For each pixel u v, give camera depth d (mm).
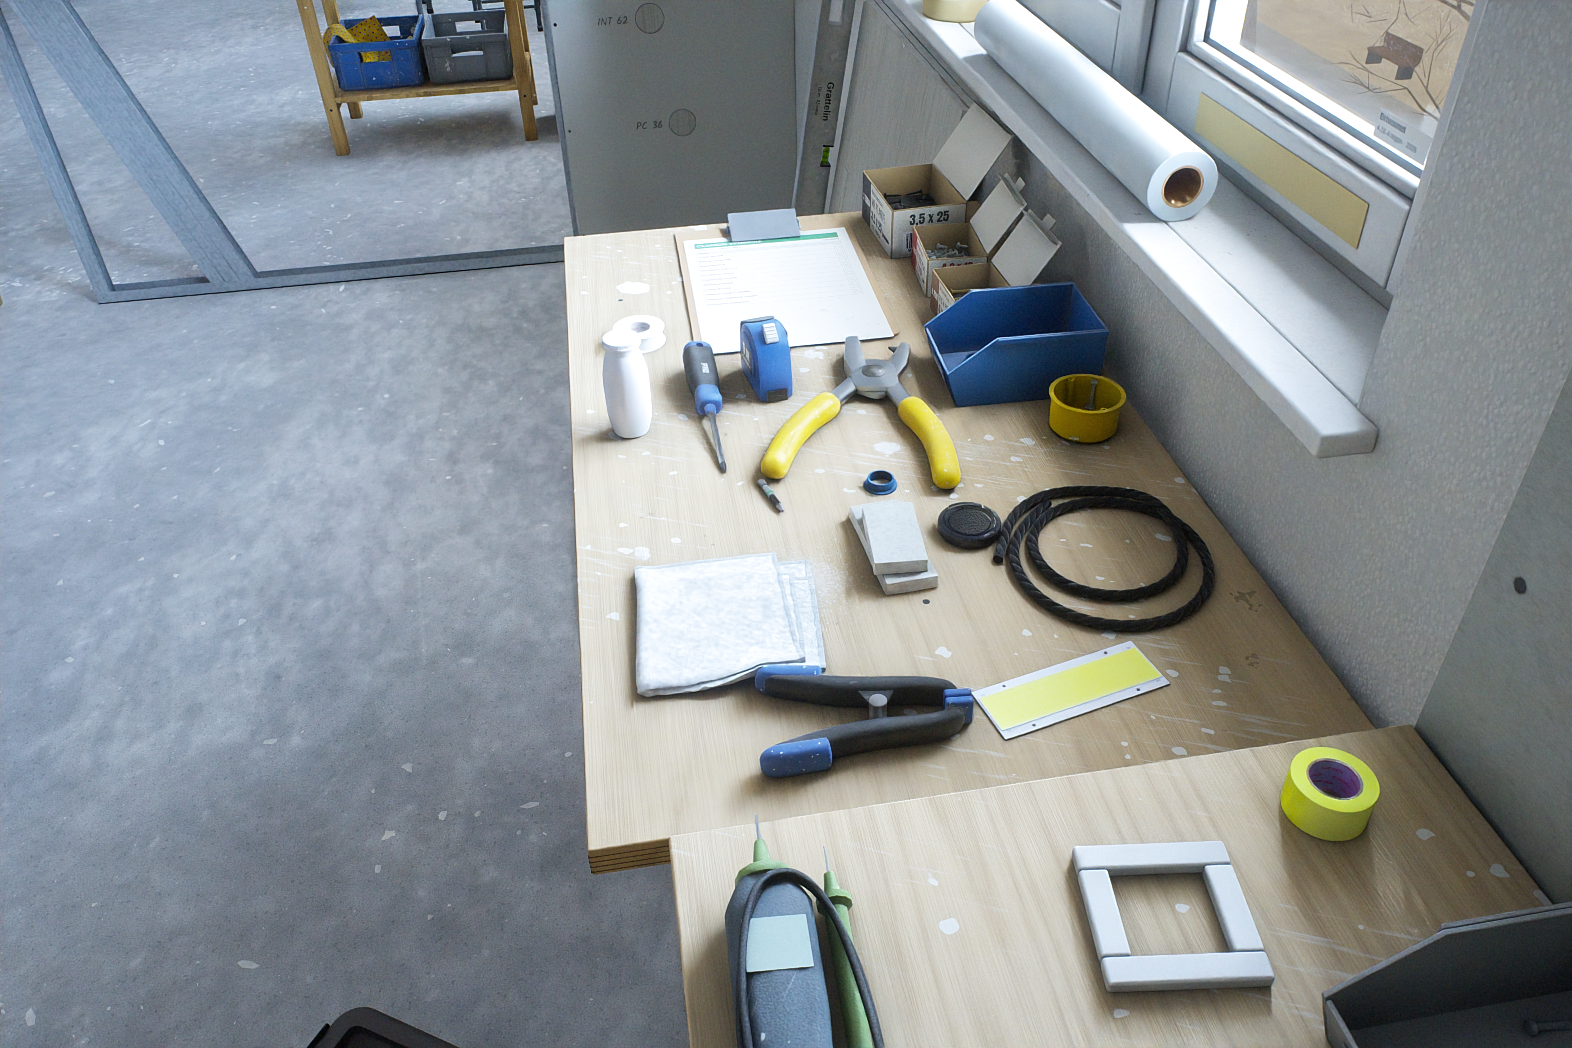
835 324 1329
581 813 1744
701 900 625
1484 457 724
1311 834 649
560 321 2966
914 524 1000
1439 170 733
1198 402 1082
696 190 3170
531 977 1535
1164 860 629
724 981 588
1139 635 923
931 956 596
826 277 1424
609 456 1135
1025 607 952
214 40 5050
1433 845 643
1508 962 542
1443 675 685
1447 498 762
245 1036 1478
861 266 1446
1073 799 673
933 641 923
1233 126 1119
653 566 995
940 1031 565
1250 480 1006
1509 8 662
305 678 1979
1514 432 697
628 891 1635
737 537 1032
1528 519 604
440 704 1925
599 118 3013
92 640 2064
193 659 2021
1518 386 689
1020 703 865
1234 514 1040
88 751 1860
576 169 3082
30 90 2807
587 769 827
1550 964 550
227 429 2598
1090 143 1191
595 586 983
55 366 2837
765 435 1159
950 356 1265
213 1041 1474
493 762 1825
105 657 2029
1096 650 911
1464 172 712
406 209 3553
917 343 1298
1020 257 1297
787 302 1374
